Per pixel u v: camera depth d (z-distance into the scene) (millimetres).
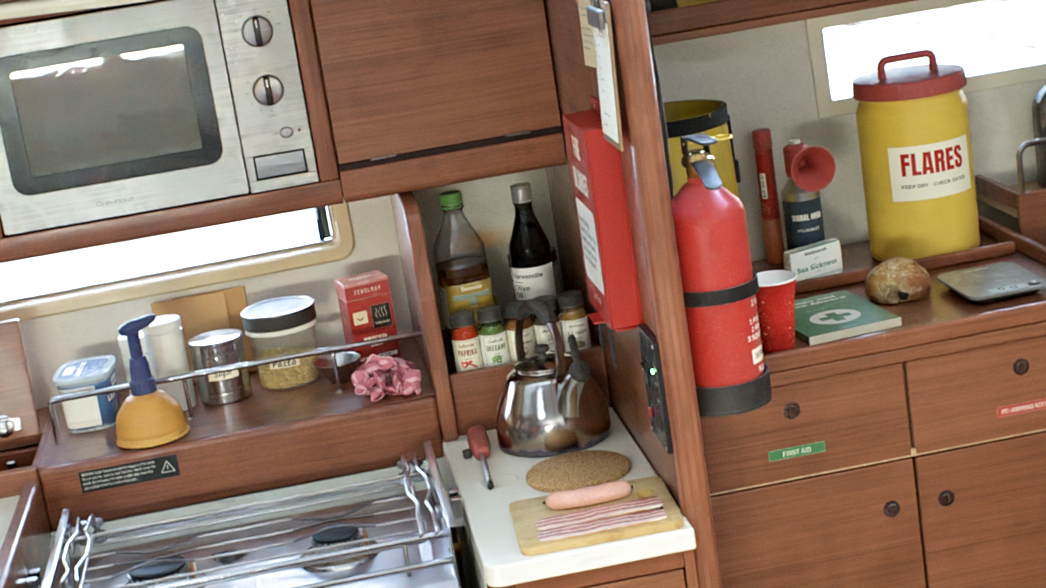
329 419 2943
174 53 2919
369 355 3166
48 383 3255
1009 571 2870
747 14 3143
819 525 2812
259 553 2766
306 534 2813
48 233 2945
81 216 2947
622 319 2579
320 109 2956
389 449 2965
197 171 2955
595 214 2542
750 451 2772
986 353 2786
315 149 2971
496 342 3007
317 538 2683
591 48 2595
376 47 2948
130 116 2931
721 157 3115
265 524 2731
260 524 2731
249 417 3004
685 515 2516
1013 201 3254
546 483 2692
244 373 3109
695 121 3072
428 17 2949
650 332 2520
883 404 2783
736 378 2532
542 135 3015
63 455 2960
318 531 2666
